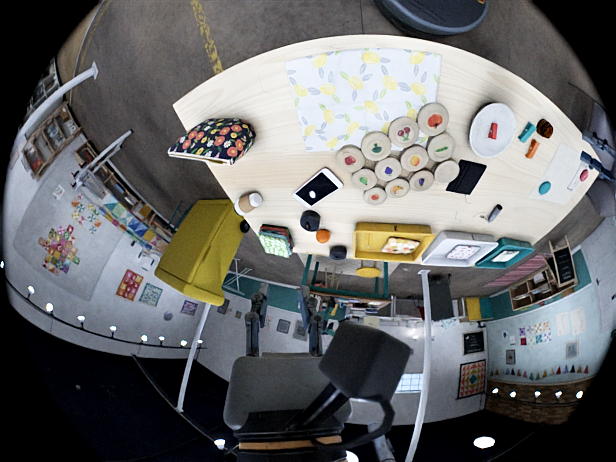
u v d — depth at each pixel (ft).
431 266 7.492
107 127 2.582
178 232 5.374
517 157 0.546
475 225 1.258
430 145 0.782
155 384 4.955
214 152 0.796
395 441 4.943
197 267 4.394
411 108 0.675
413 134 0.757
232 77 0.663
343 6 0.970
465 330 10.770
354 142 0.974
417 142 0.840
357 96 0.710
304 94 0.753
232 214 6.192
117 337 5.161
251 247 10.159
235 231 6.497
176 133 3.443
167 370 7.689
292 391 0.208
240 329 15.115
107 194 2.646
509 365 4.892
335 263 9.391
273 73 0.652
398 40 0.384
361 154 0.988
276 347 13.681
